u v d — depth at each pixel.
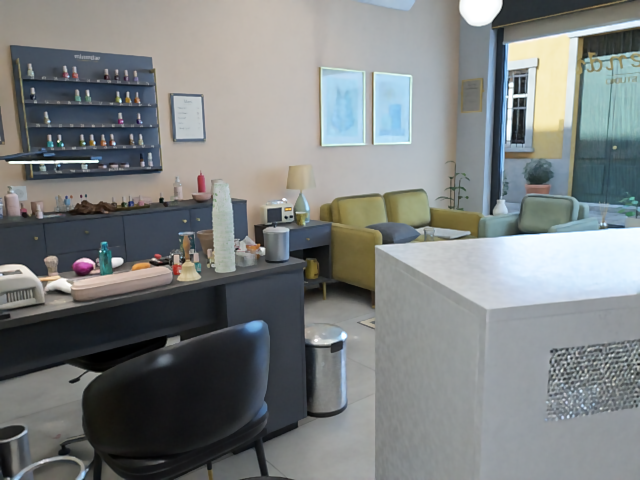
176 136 3.491
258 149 3.922
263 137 3.935
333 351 2.305
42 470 2.012
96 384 1.253
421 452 1.294
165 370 1.231
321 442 2.163
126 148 3.220
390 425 1.506
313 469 1.986
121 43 3.211
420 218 4.713
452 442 1.123
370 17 4.435
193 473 1.976
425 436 1.263
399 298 1.376
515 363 0.990
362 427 2.270
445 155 5.305
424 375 1.247
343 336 2.358
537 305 0.977
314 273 4.056
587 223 4.008
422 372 1.258
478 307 0.983
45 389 2.683
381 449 1.600
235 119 3.768
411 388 1.332
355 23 4.342
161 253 3.193
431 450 1.234
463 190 5.395
